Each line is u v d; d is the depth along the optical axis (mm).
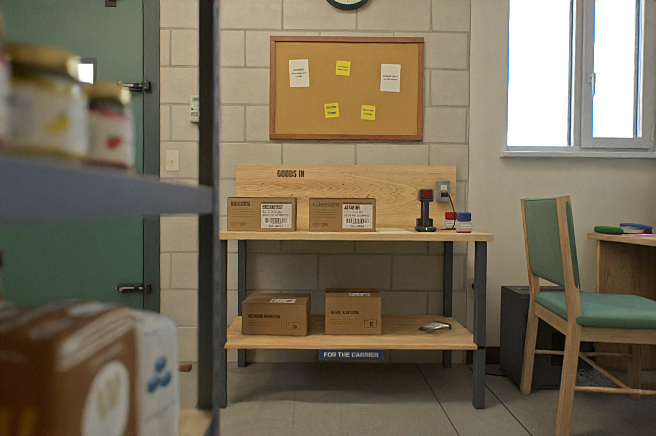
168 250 2250
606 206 2265
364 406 1783
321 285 2261
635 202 2266
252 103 2239
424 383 2021
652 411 1757
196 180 2245
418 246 2262
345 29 2235
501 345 2157
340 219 1819
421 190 1873
